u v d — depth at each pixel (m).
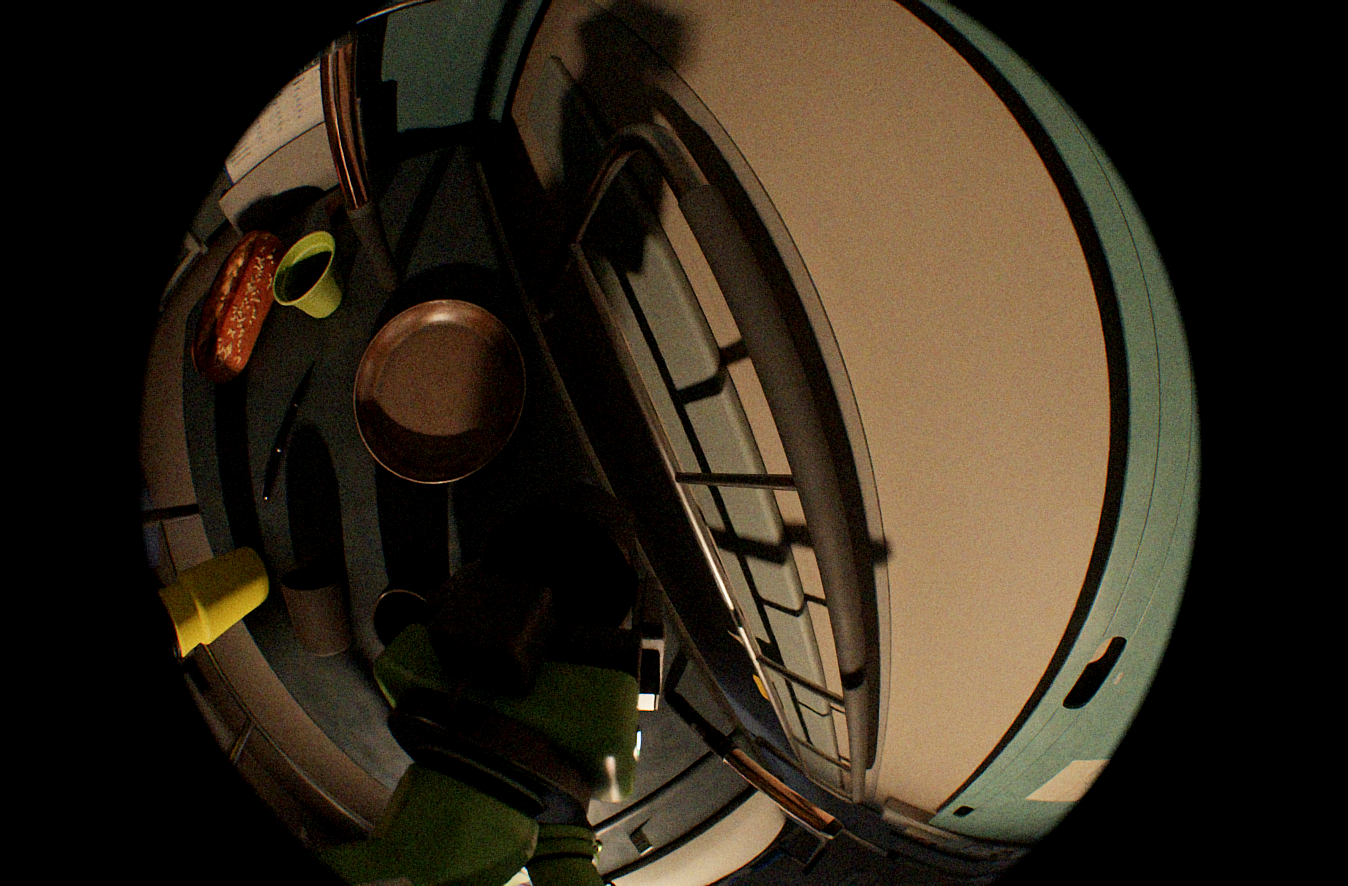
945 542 0.223
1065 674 0.077
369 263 0.246
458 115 0.300
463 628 0.072
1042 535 0.134
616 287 0.421
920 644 0.278
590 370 0.692
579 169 0.342
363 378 0.245
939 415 0.194
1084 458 0.091
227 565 0.089
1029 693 0.133
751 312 0.176
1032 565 0.144
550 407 0.378
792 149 0.171
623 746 0.066
